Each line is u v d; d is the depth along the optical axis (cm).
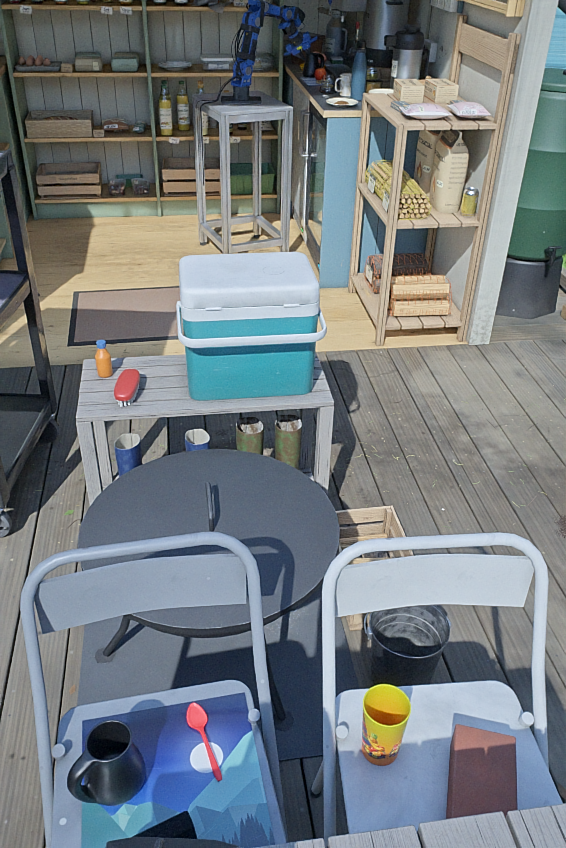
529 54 280.3
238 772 126.8
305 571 166.7
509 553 237.2
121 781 118.7
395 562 129.4
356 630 210.0
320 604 216.9
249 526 174.3
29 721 184.4
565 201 339.3
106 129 455.7
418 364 334.7
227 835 118.2
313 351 207.6
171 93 473.4
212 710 136.4
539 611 131.4
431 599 136.5
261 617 131.5
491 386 320.5
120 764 117.5
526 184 337.7
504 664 201.6
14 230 236.4
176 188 477.5
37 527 241.7
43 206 473.3
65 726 133.4
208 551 167.4
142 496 183.1
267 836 118.2
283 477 192.3
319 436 218.4
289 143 391.2
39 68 430.2
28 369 323.3
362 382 320.8
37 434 254.4
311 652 202.8
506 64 285.8
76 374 320.8
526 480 267.7
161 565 128.8
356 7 400.3
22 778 172.5
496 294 336.8
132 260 425.3
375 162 352.9
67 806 121.6
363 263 394.8
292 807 168.2
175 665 198.3
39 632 207.0
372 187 347.3
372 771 127.7
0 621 209.8
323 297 390.3
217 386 208.5
